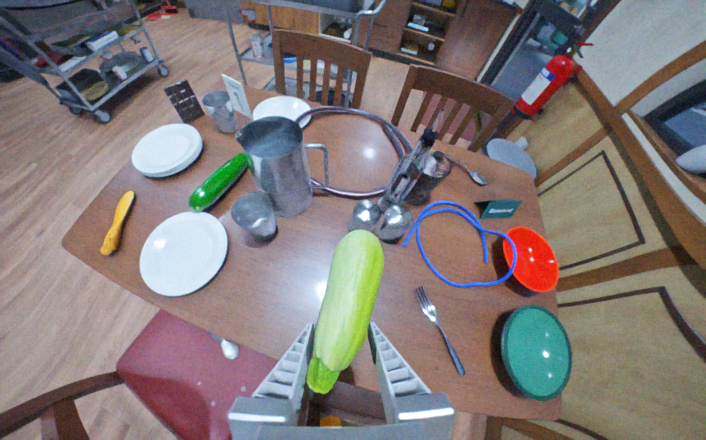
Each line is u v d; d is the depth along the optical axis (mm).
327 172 412
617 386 438
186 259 384
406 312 389
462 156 632
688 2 524
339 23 2591
